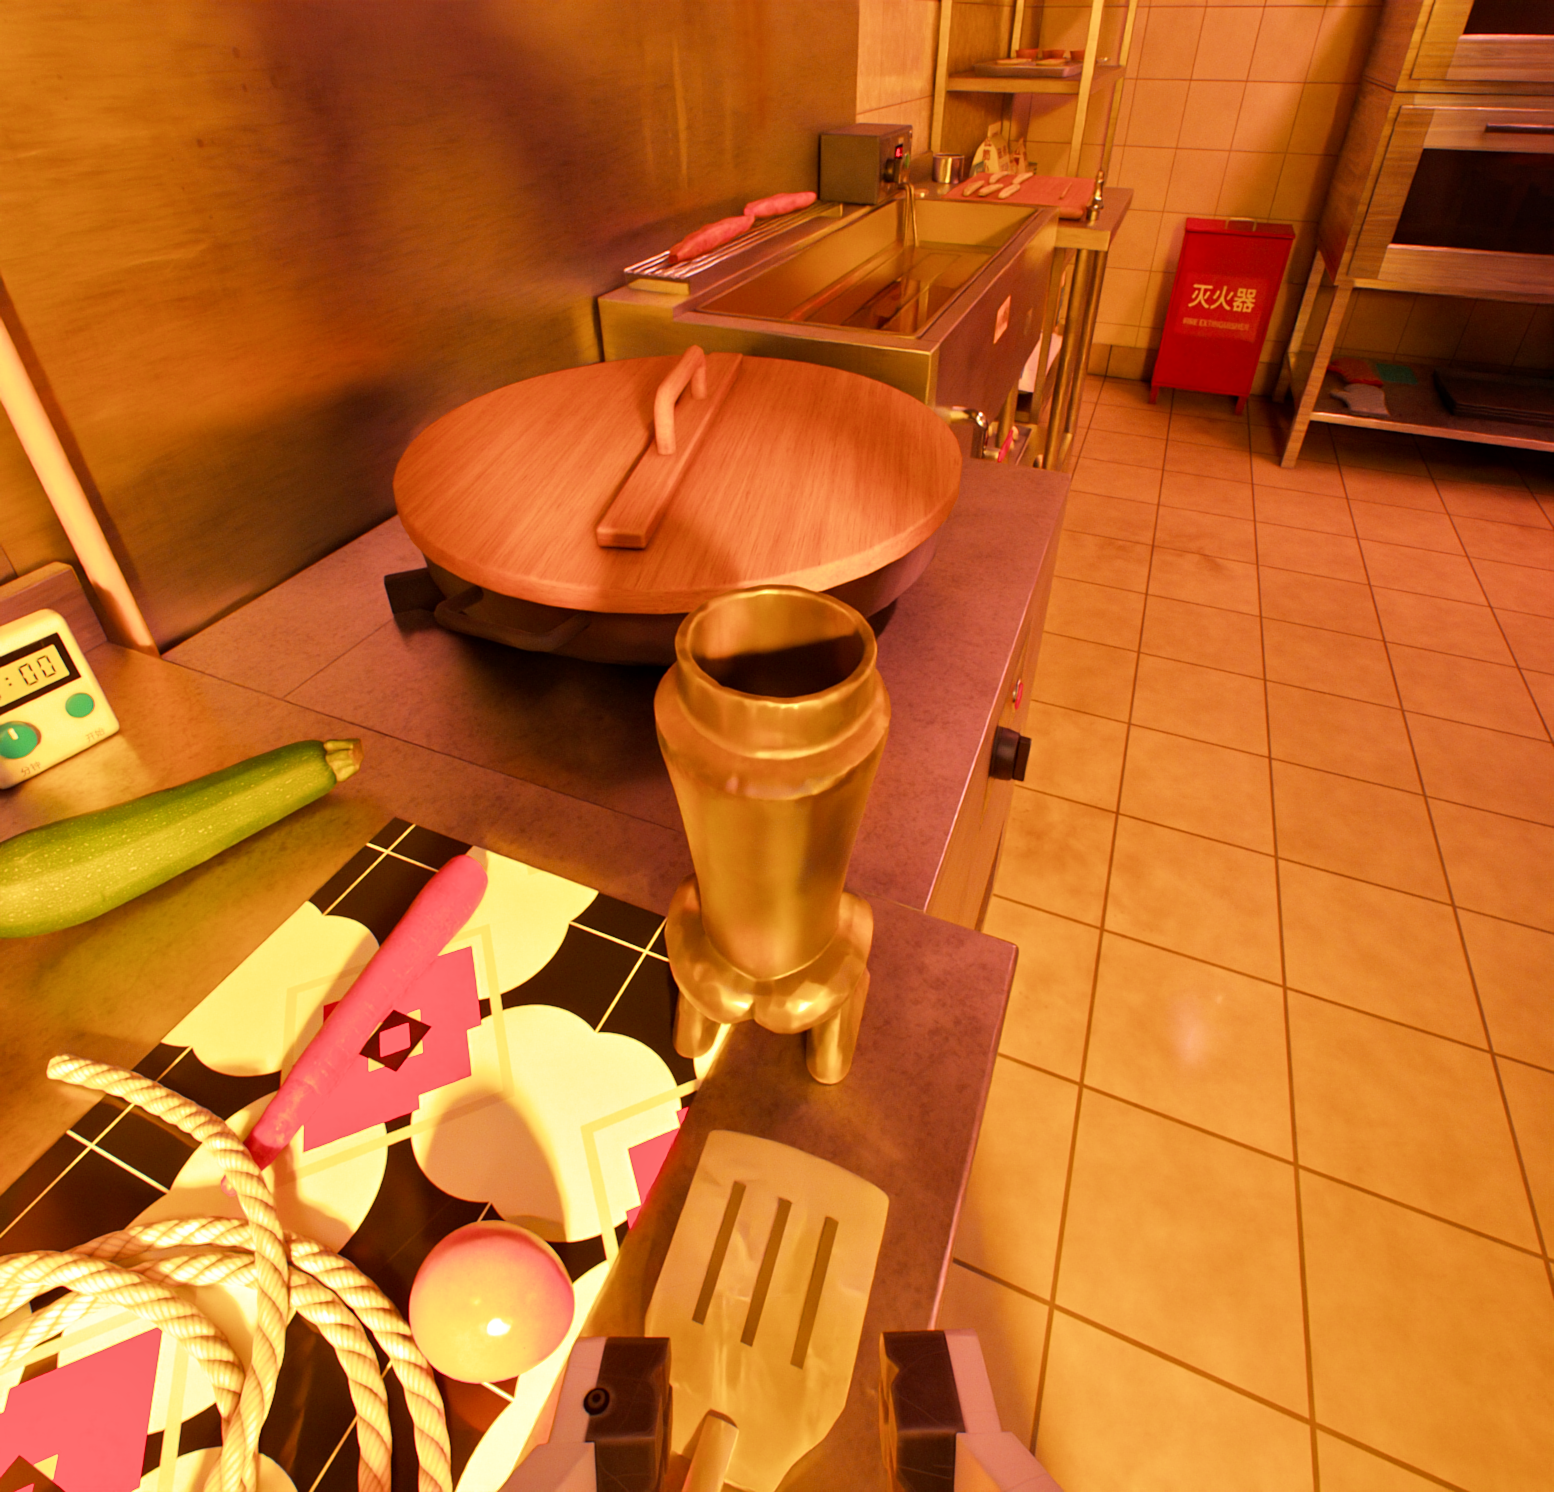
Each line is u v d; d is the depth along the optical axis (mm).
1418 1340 1044
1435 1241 1129
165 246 689
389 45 838
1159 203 3485
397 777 563
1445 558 2569
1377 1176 1193
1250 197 3362
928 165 2548
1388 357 3449
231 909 479
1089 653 2178
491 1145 377
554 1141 378
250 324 766
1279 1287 1088
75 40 607
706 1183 351
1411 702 2024
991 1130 1241
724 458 796
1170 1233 1136
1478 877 1610
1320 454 3185
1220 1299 1077
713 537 677
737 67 1461
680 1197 363
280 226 774
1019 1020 1377
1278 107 3196
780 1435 298
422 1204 358
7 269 598
